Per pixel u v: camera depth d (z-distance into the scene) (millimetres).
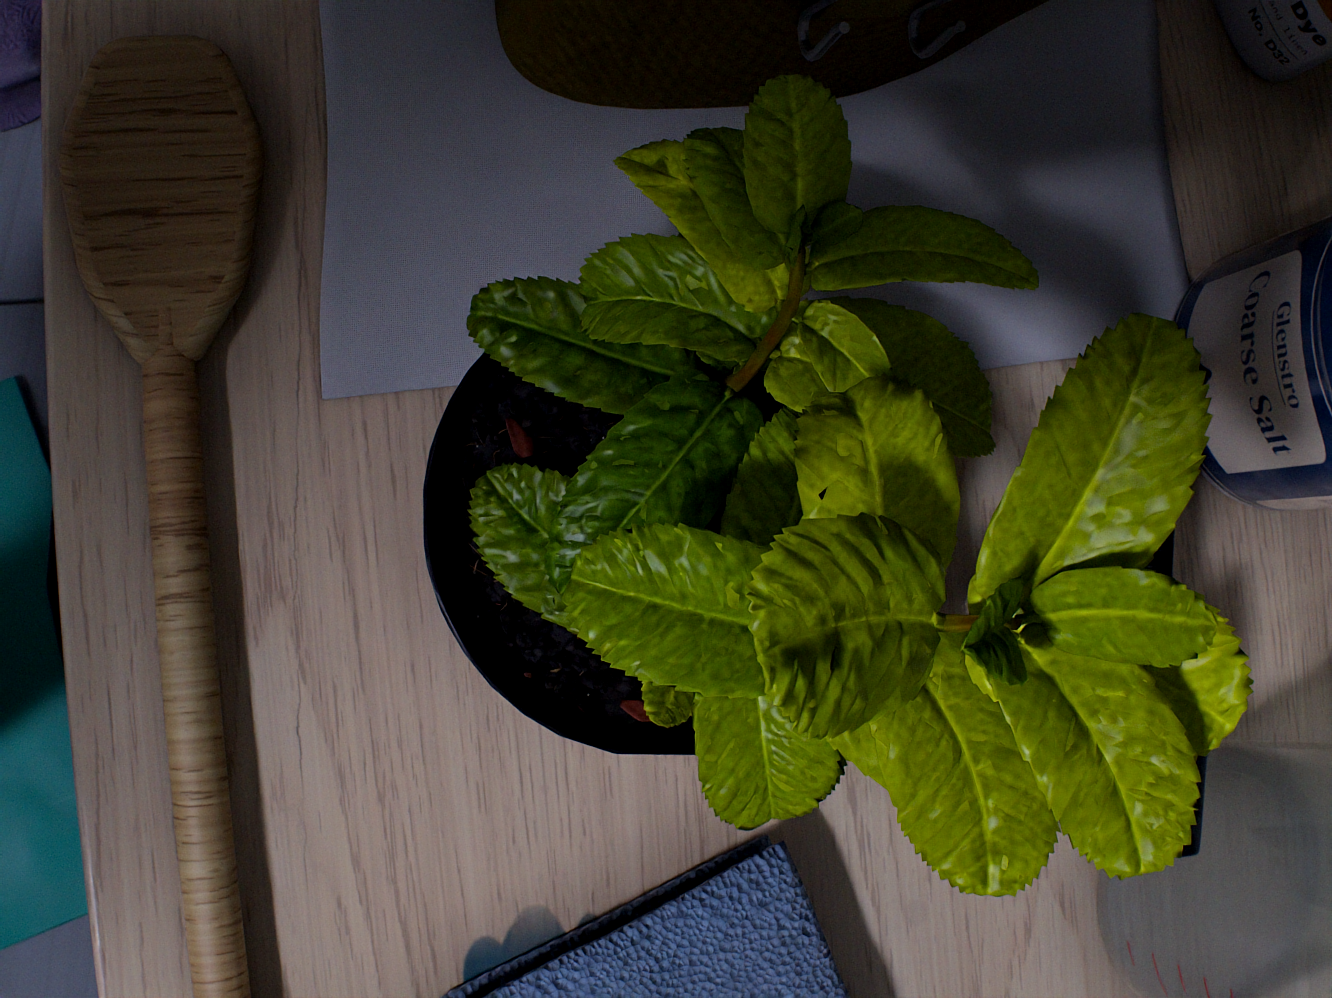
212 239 384
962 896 444
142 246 378
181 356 380
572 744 415
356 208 409
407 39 416
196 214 383
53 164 388
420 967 398
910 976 437
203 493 383
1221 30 497
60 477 383
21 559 1117
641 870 417
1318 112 506
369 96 412
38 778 1107
